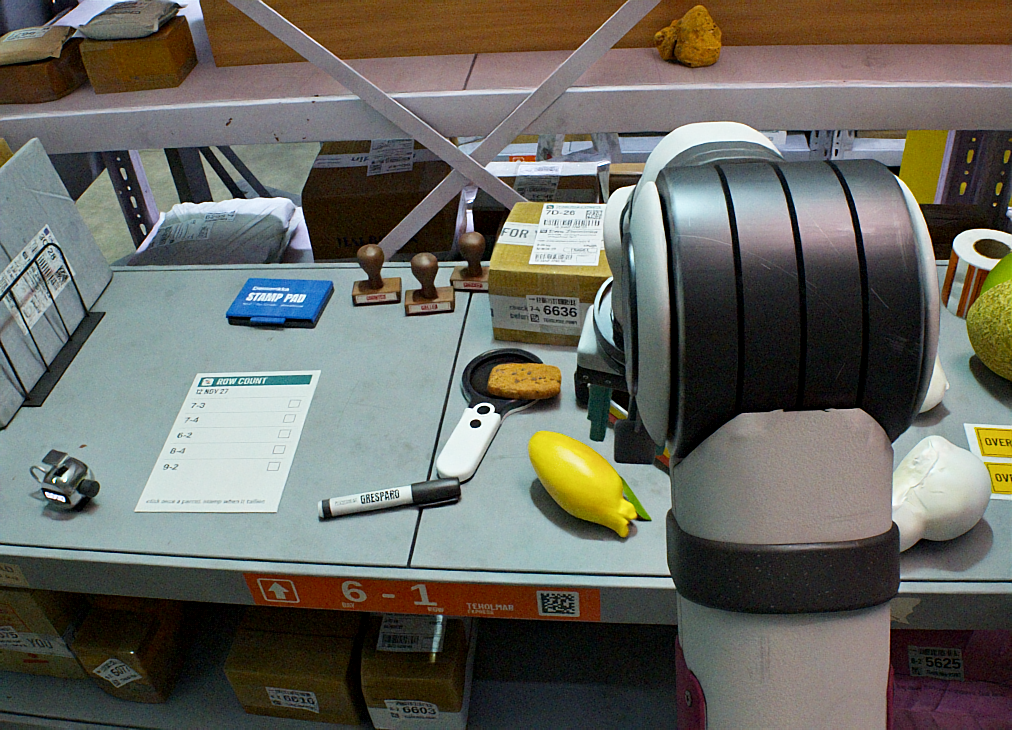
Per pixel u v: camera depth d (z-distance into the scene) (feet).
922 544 2.610
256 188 9.018
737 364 0.650
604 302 1.897
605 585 2.608
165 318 3.810
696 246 0.652
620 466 2.958
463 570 2.704
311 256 5.507
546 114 3.562
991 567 2.523
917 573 2.535
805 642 0.659
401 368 3.430
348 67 3.502
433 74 3.722
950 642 3.341
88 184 5.550
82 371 3.577
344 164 4.997
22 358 3.456
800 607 0.652
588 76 3.580
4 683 3.802
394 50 3.890
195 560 2.792
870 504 0.662
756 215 0.659
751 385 0.656
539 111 3.546
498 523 2.816
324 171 4.958
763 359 0.647
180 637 3.814
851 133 9.048
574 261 3.297
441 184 3.794
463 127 3.635
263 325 3.705
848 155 9.190
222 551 2.813
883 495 0.671
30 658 3.758
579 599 2.656
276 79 3.835
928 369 0.654
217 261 5.161
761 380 0.654
